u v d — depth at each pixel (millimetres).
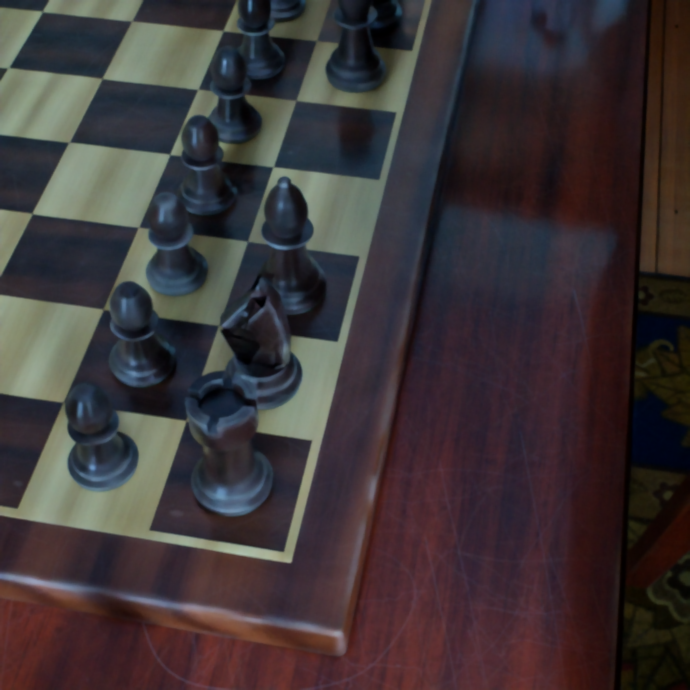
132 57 571
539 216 523
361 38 538
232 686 384
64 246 489
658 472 1299
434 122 538
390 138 531
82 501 409
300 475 415
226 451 385
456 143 555
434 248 511
